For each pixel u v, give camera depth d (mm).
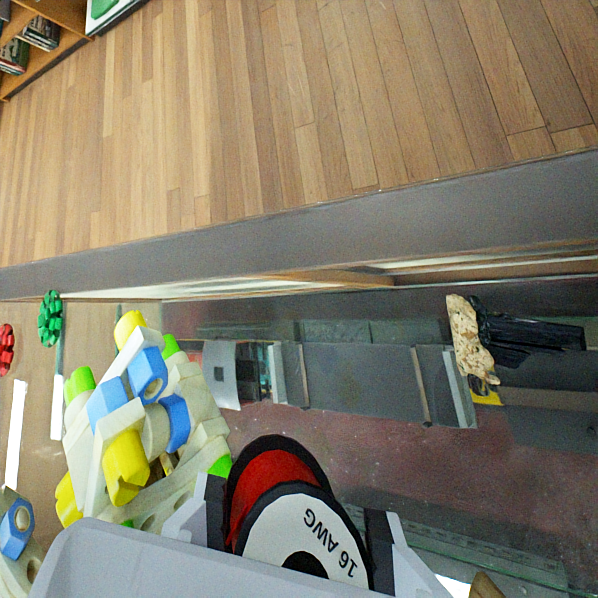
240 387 651
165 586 152
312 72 1510
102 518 308
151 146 2026
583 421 371
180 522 184
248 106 1674
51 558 160
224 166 1681
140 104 2173
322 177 1383
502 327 297
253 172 1577
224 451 367
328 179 1366
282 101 1568
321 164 1397
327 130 1412
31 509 437
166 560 161
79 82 2681
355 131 1345
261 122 1610
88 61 2669
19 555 419
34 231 2595
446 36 1228
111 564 160
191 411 383
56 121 2761
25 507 435
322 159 1398
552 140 1004
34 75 3103
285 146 1510
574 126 983
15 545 412
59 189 2516
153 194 1929
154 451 351
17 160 3021
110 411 297
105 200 2172
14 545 412
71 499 331
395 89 1291
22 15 2562
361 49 1402
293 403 586
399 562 171
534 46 1075
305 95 1506
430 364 490
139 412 298
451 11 1236
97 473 291
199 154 1793
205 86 1874
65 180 2495
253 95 1671
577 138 974
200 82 1903
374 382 525
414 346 501
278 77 1609
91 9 2500
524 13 1109
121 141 2206
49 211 2531
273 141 1550
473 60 1163
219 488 202
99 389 308
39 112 2971
